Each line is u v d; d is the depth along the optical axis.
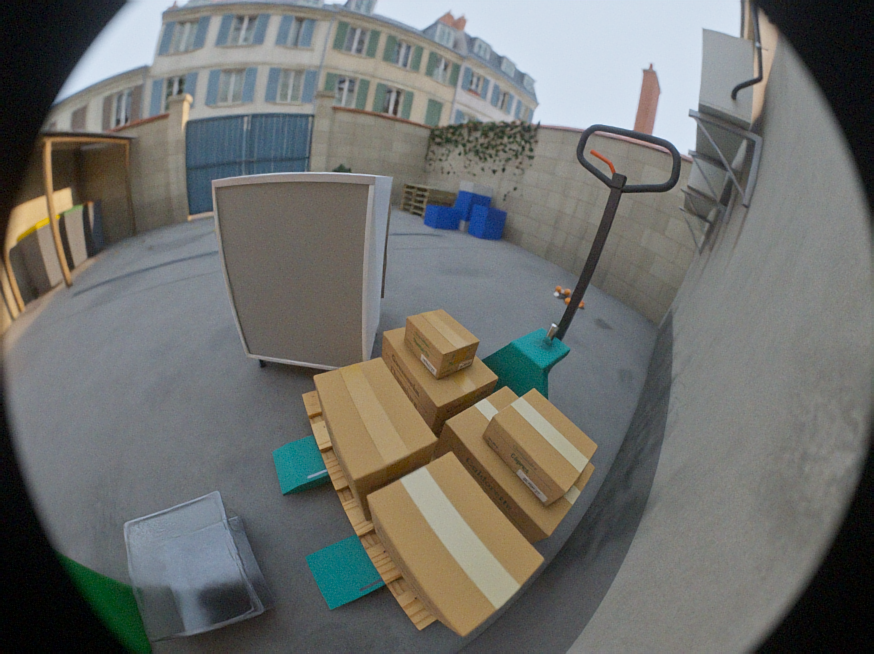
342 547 0.447
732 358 0.341
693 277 1.568
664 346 1.507
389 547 0.320
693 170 0.990
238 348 1.018
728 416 0.253
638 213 2.635
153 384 0.634
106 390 0.436
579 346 1.725
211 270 1.632
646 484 0.431
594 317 2.320
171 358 0.794
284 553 0.422
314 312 0.804
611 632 0.116
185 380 0.743
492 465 0.506
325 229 0.651
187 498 0.397
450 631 0.337
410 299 1.811
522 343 0.780
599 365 1.554
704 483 0.213
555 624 0.218
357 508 0.508
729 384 0.306
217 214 0.545
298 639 0.226
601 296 3.097
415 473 0.349
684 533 0.173
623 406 1.216
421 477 0.345
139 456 0.378
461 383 0.704
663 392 0.847
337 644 0.250
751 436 0.155
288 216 0.609
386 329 1.439
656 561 0.179
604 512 0.532
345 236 0.672
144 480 0.333
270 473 0.610
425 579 0.214
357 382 0.484
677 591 0.095
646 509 0.338
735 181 0.465
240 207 0.558
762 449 0.117
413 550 0.247
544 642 0.183
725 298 0.548
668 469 0.377
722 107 0.324
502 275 2.741
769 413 0.133
